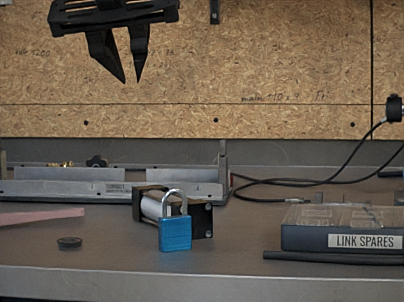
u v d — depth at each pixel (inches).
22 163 72.37
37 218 46.18
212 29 67.96
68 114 70.84
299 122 67.60
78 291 36.93
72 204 52.62
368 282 34.68
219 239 42.52
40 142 72.22
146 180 56.68
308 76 67.07
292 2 66.62
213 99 68.58
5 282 37.51
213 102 68.61
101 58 37.60
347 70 66.48
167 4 35.57
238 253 39.51
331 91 66.89
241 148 69.28
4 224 45.33
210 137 68.98
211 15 67.70
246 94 68.08
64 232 44.38
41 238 42.93
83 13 36.14
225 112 68.54
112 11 35.86
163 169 56.41
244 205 51.80
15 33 70.86
